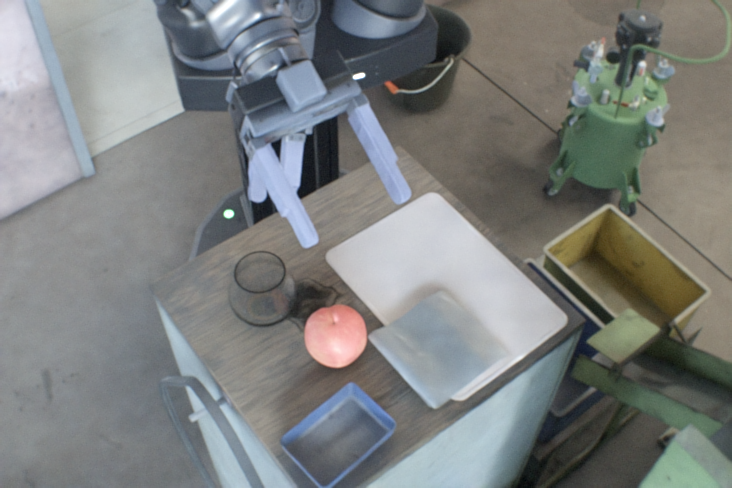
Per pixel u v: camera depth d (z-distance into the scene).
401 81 2.604
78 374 2.098
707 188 2.529
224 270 1.249
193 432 2.008
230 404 1.138
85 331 2.177
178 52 1.362
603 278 1.938
